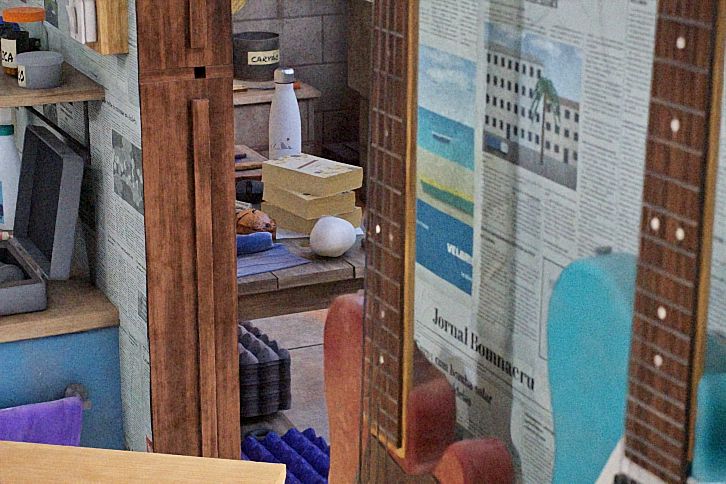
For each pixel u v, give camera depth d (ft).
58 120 9.234
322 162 10.261
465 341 4.798
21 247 8.976
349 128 22.425
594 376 3.385
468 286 4.733
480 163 4.564
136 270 8.086
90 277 8.975
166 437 8.238
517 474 4.591
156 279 7.967
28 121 9.974
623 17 3.817
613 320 3.297
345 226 9.499
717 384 3.066
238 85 20.182
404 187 4.080
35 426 8.255
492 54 4.421
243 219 9.862
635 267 3.131
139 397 8.344
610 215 3.970
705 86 2.896
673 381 3.085
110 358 8.587
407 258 4.139
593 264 3.350
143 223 7.864
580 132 4.049
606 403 3.357
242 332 11.706
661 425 3.142
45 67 8.141
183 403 8.227
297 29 21.659
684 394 3.063
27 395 8.437
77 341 8.476
